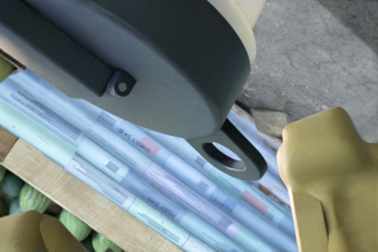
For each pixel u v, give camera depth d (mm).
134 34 224
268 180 3712
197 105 250
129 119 306
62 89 272
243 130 3606
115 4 222
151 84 254
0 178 3195
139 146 3436
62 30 249
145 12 224
